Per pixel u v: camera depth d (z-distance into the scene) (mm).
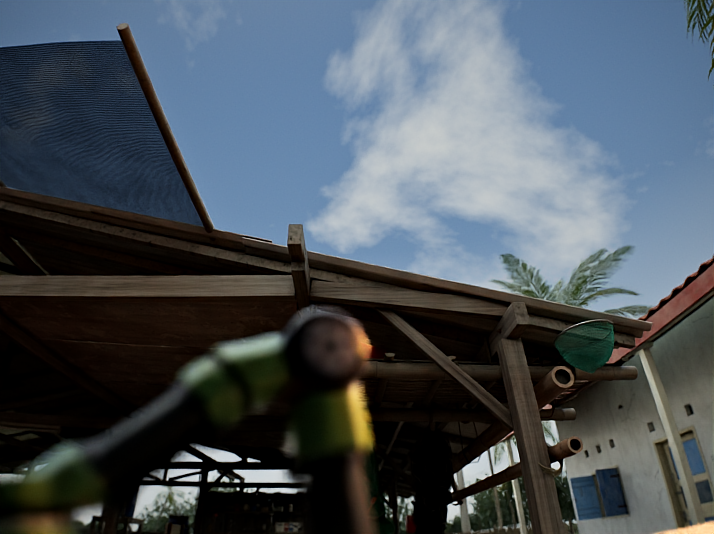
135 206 2074
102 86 1414
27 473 202
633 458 6014
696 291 3507
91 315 2462
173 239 2166
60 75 1366
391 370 1939
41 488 193
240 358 277
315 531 254
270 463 6557
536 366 2038
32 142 1739
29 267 2744
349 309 2309
